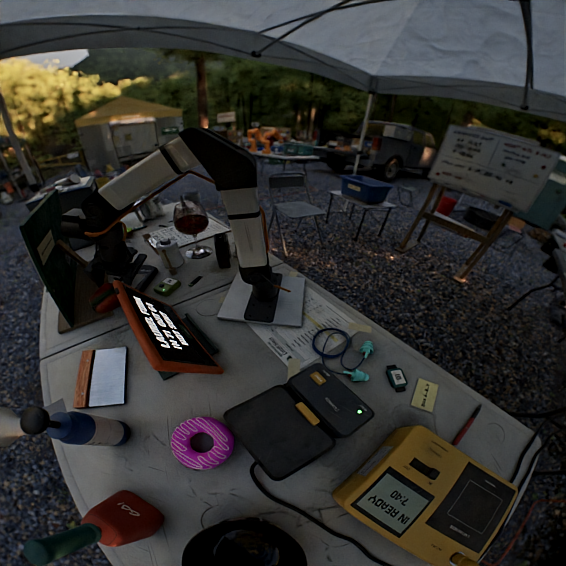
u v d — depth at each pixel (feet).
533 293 5.720
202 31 2.351
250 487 0.746
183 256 2.365
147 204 2.953
